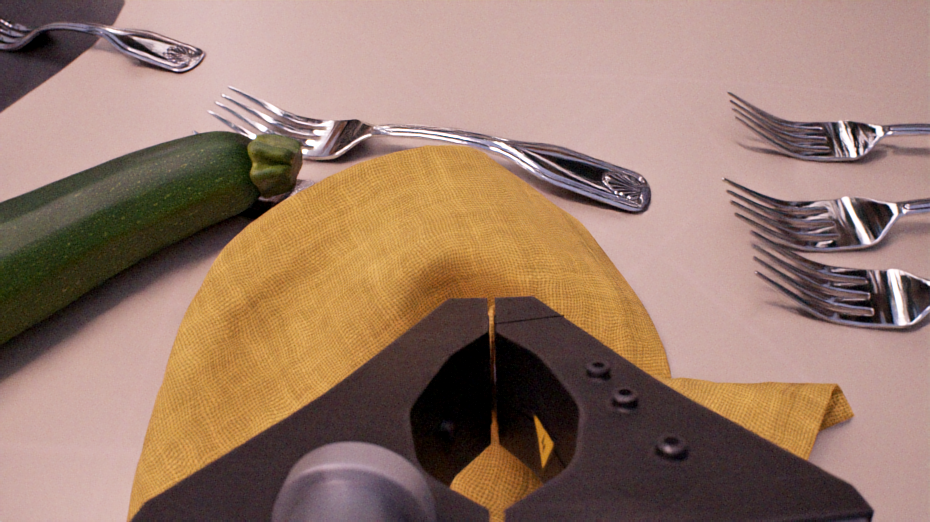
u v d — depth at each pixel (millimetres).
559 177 236
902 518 158
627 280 216
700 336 200
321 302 193
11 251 182
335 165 258
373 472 57
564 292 186
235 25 339
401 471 59
